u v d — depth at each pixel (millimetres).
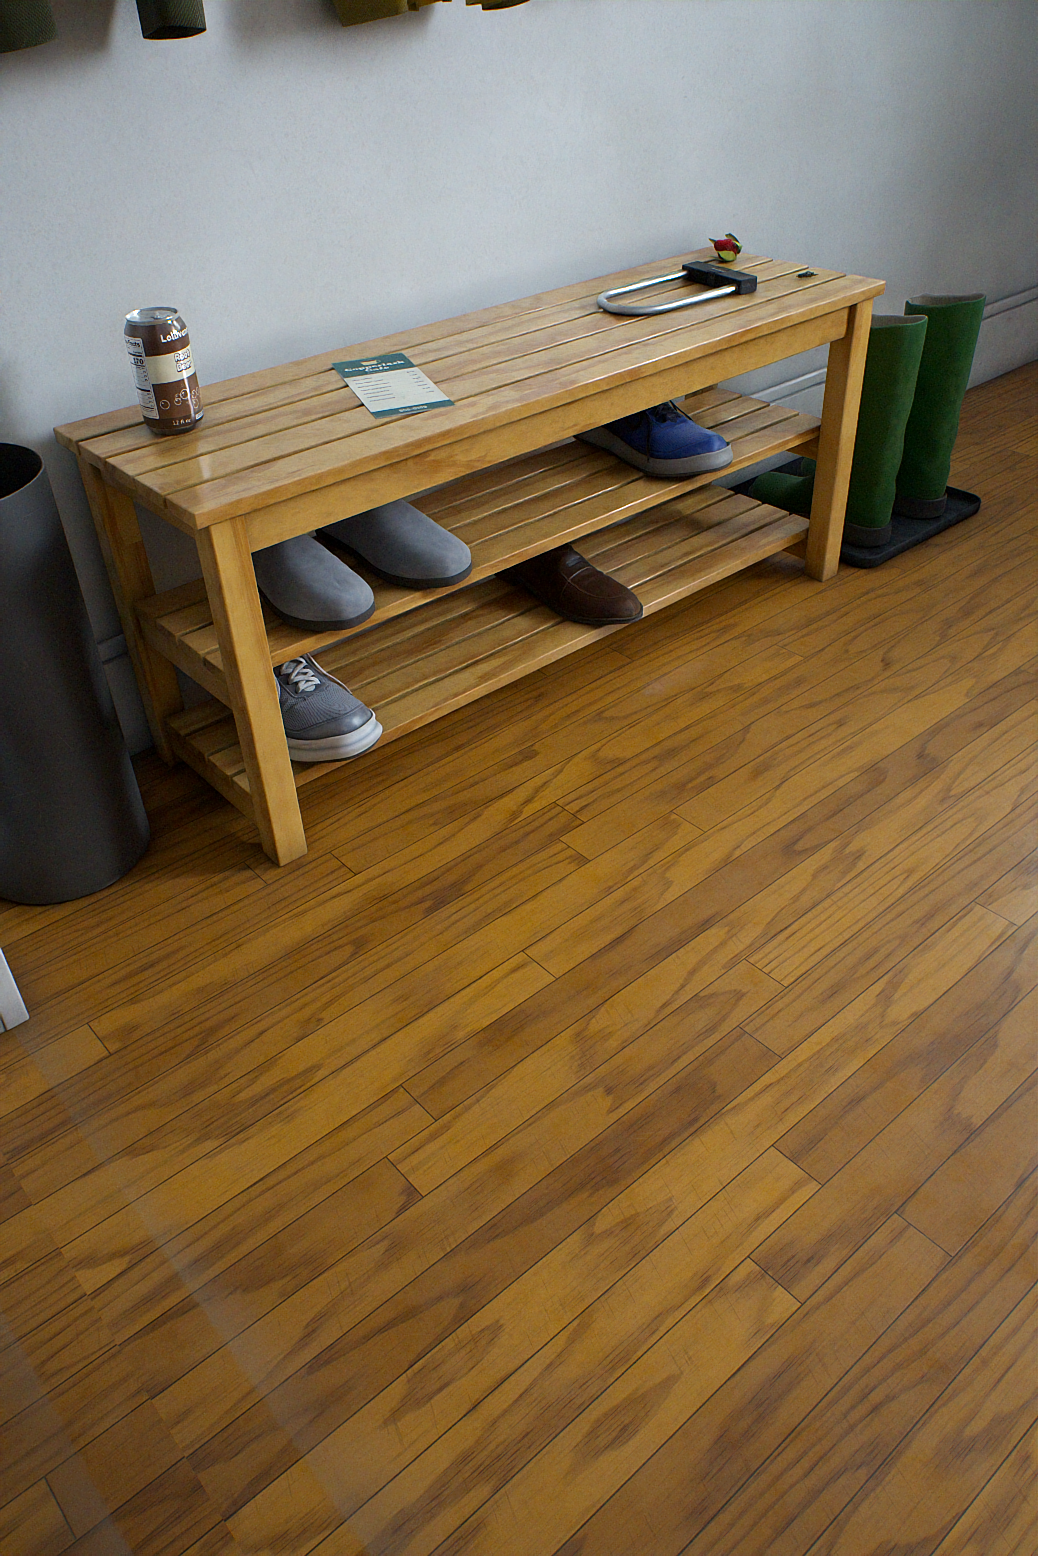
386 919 1336
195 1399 913
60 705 1255
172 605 1428
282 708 1446
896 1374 908
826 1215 1018
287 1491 858
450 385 1397
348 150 1460
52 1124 1126
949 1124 1088
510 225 1666
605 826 1454
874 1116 1098
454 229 1609
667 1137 1088
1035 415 2495
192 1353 942
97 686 1305
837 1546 816
